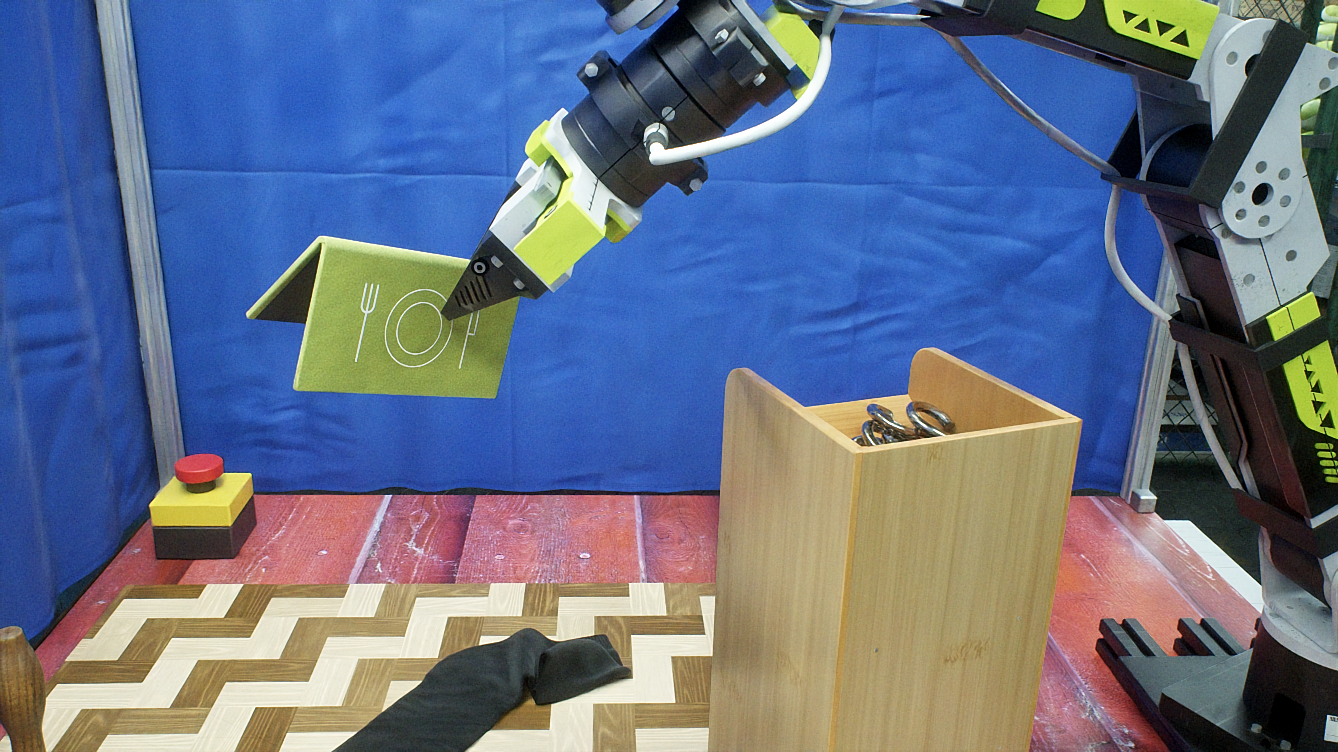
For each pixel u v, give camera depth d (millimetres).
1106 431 1159
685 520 1081
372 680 814
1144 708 802
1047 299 1098
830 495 523
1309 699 684
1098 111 1036
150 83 983
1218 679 762
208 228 1026
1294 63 532
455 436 1117
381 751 733
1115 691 833
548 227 457
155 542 973
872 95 1018
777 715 601
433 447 1111
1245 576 1014
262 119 998
